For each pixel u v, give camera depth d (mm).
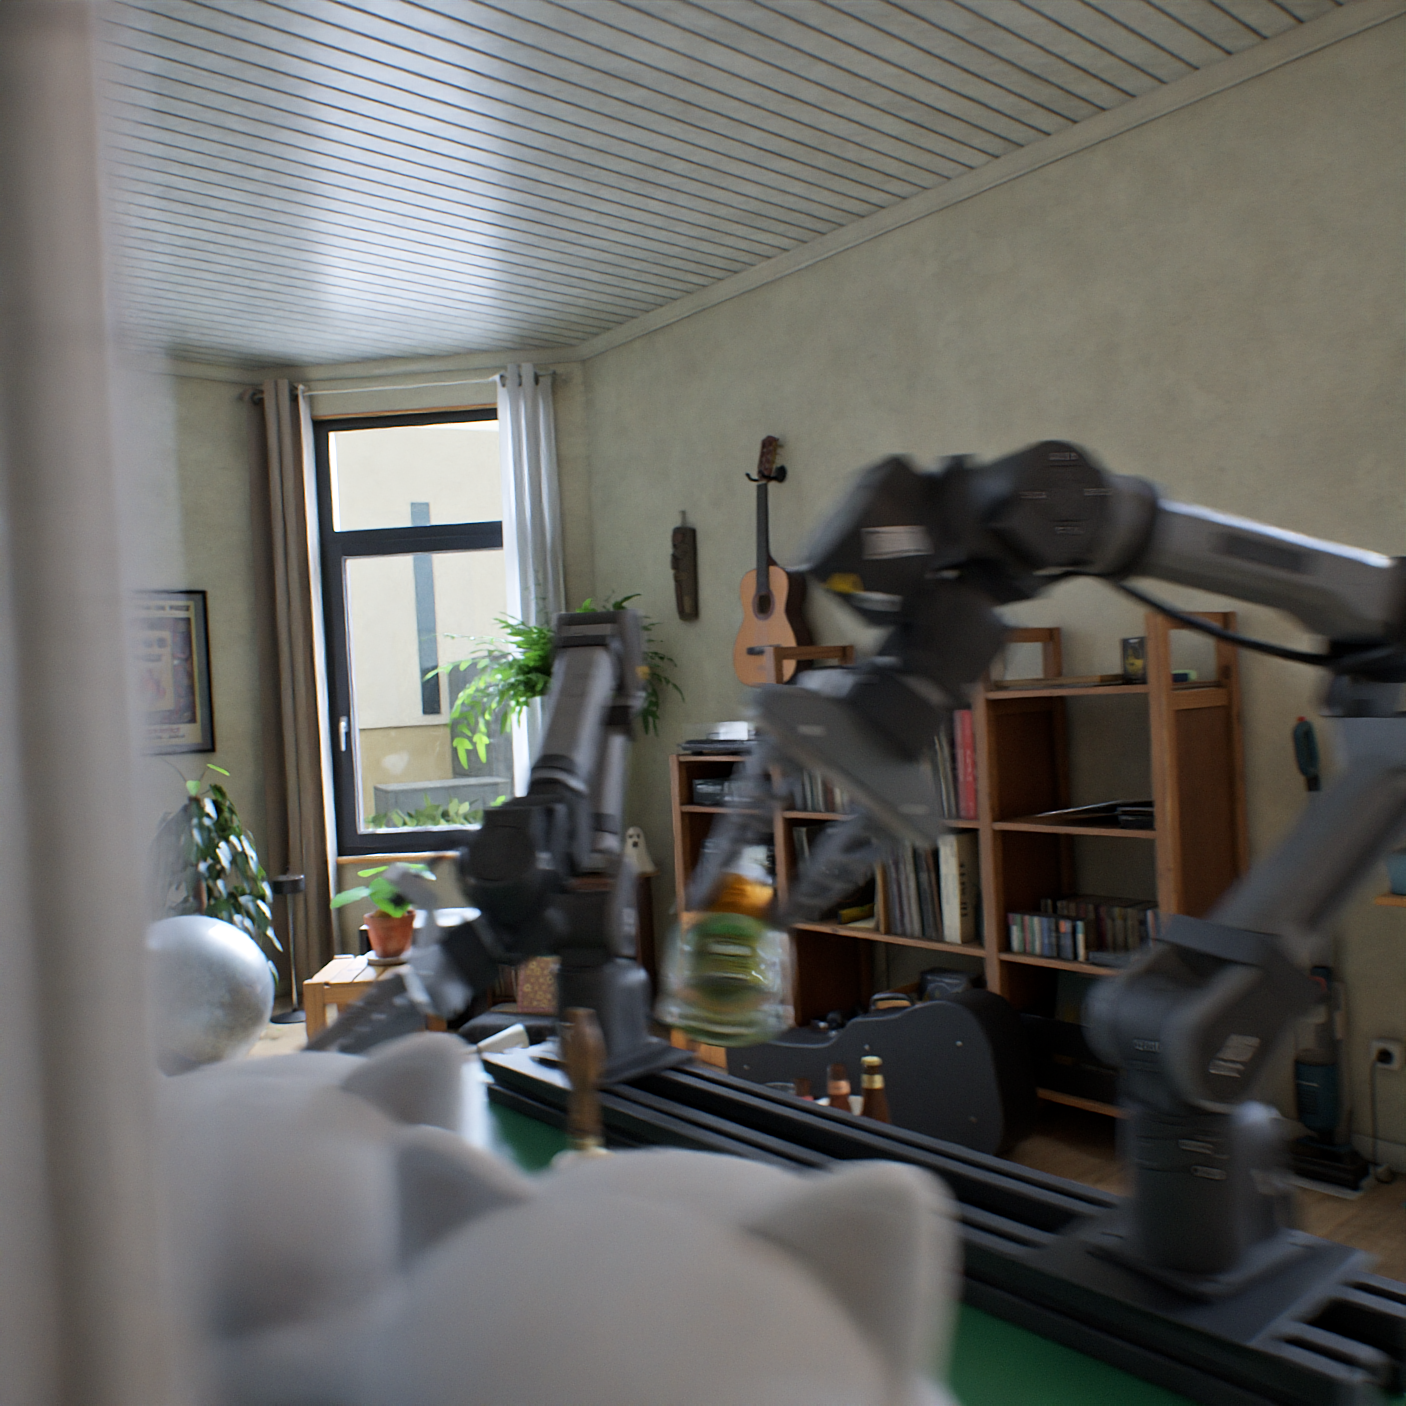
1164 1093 659
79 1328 197
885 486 607
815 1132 929
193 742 5448
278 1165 533
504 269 4512
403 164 3602
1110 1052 702
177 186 3671
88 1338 196
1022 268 3788
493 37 2945
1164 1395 629
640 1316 369
